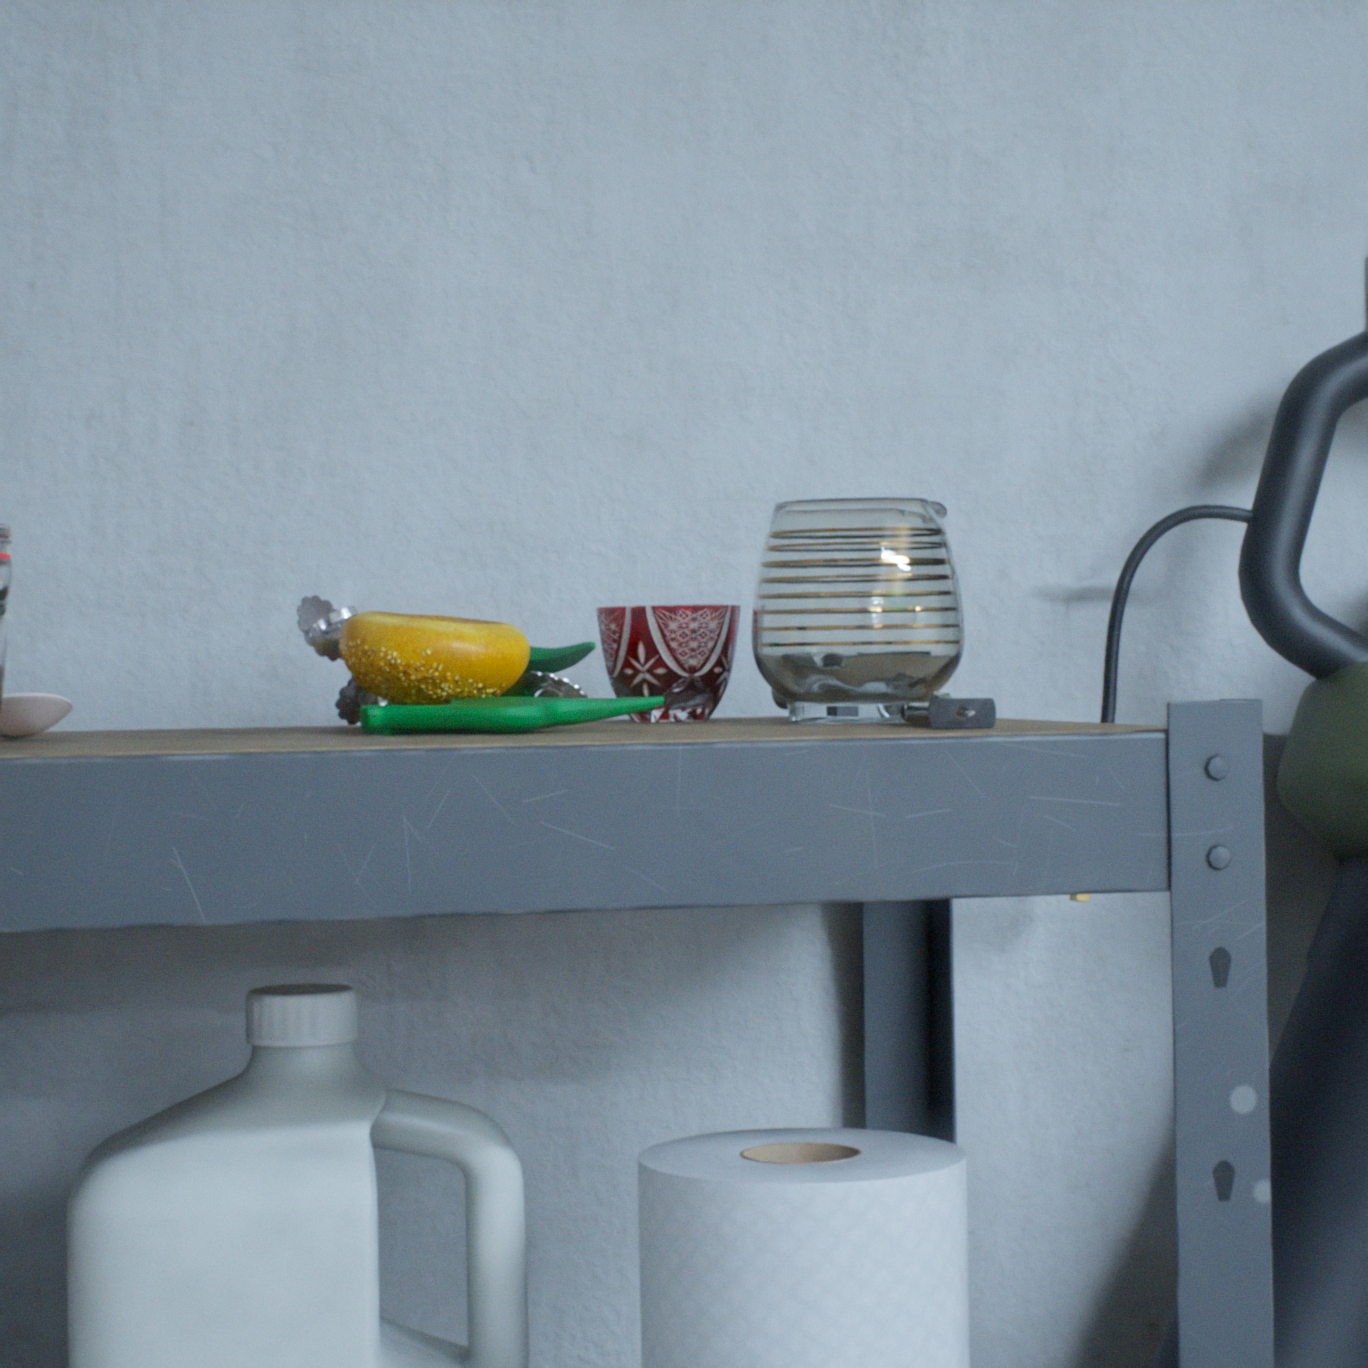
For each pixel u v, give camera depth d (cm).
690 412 142.5
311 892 96.8
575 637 141.2
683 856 99.6
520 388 140.6
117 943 136.5
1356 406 150.2
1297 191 149.4
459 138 140.0
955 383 145.4
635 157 141.9
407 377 139.4
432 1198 139.8
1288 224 149.3
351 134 138.8
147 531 136.8
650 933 142.1
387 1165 139.3
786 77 143.5
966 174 145.6
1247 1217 103.9
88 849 95.2
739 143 143.0
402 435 139.4
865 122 144.4
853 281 144.3
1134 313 147.5
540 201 140.8
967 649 145.6
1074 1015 146.9
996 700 145.9
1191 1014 103.4
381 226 139.2
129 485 136.6
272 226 138.0
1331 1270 131.0
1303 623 138.2
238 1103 110.3
